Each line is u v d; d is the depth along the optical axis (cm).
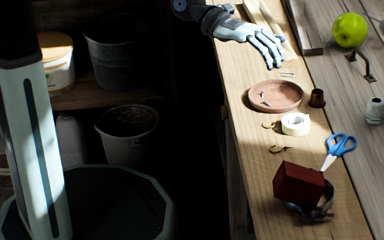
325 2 220.0
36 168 222.3
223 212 286.9
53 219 233.0
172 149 292.5
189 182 300.5
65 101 280.7
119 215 250.6
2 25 200.4
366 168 164.4
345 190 159.3
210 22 172.5
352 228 150.9
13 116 213.0
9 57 205.2
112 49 273.1
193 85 317.1
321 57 198.2
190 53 303.6
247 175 164.4
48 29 299.0
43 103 213.8
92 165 270.8
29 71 207.4
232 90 188.7
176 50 308.2
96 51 276.3
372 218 152.8
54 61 275.9
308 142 171.9
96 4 294.8
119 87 282.6
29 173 222.7
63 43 280.6
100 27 288.5
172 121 286.1
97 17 287.3
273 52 168.5
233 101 185.2
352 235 149.5
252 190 160.7
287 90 186.9
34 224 233.0
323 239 149.0
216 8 173.1
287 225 152.4
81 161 303.3
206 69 298.5
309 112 180.4
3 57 206.0
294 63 194.9
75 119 296.2
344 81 189.5
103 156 315.3
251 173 164.8
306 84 189.2
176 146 292.0
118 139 292.0
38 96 212.0
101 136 299.3
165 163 310.1
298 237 149.7
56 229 235.2
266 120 178.8
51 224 233.6
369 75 190.1
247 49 202.7
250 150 170.7
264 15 211.4
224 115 199.9
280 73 193.4
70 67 282.1
